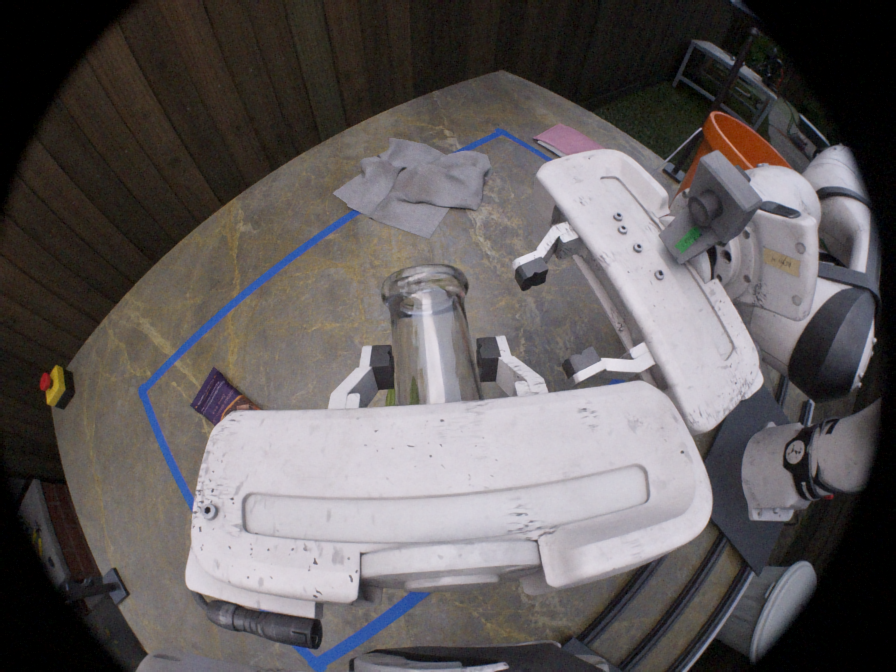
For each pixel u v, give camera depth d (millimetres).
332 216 572
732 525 326
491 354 155
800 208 130
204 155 660
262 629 68
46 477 640
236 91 592
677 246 148
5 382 390
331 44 662
